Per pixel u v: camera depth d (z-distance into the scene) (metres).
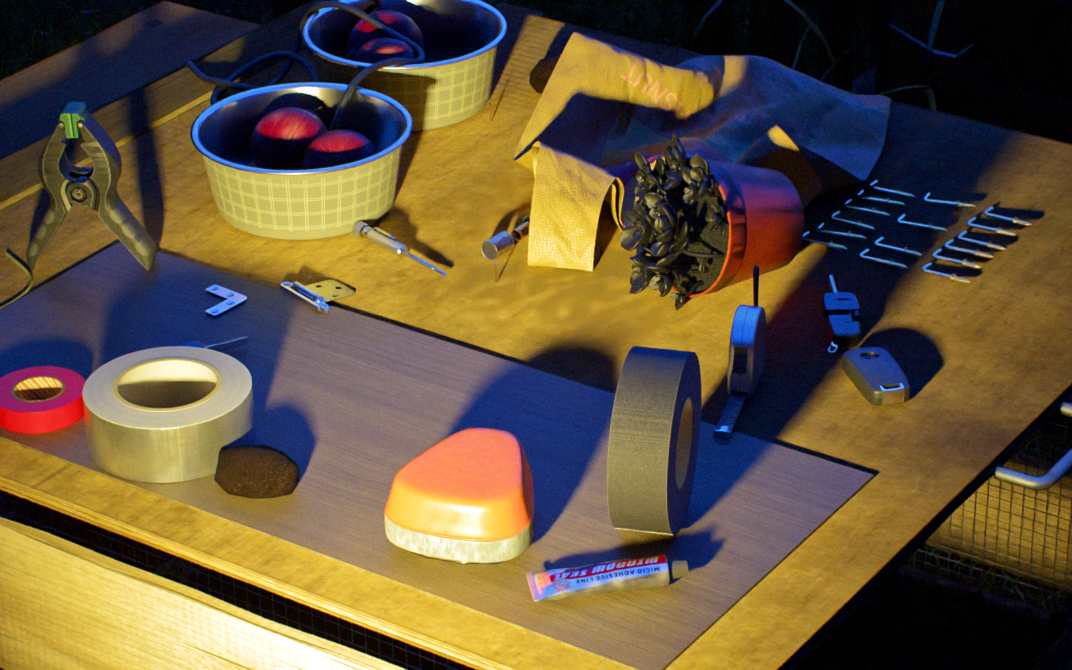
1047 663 2.617
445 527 2.092
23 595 2.254
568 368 2.381
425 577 2.102
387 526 2.119
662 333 2.432
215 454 2.227
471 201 2.662
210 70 2.929
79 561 2.198
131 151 2.768
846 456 2.251
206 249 2.582
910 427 2.289
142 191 2.689
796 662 2.026
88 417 2.236
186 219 2.636
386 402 2.329
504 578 2.099
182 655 2.173
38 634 2.264
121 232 2.523
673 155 2.447
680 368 2.092
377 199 2.605
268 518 2.176
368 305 2.483
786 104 2.785
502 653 2.021
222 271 2.543
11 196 2.674
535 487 2.210
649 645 2.022
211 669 2.161
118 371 2.276
